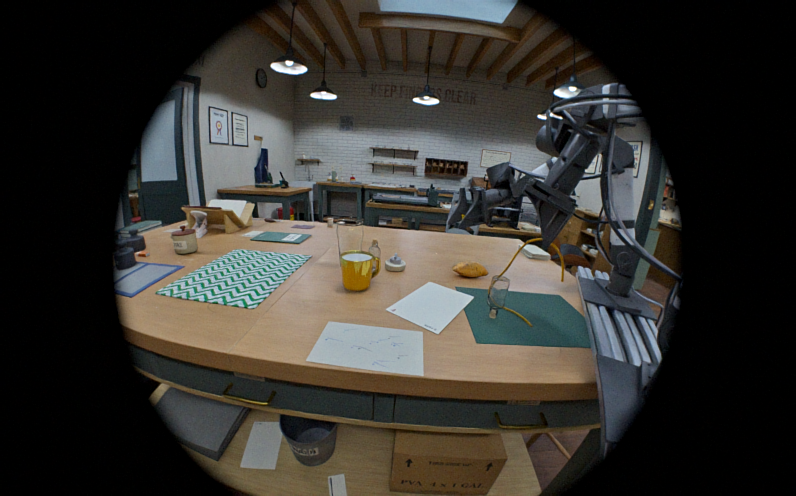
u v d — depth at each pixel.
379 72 4.540
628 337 0.453
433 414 0.482
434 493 0.785
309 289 0.649
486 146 4.921
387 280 0.738
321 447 0.809
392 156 5.078
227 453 0.832
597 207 3.573
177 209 2.739
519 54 3.594
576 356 0.459
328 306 0.578
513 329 0.541
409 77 4.551
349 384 0.410
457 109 4.715
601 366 0.366
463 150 4.972
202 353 0.409
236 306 0.538
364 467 0.873
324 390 0.473
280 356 0.413
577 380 0.398
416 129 4.878
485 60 4.039
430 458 0.707
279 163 4.557
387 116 4.817
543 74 3.780
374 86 4.634
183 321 0.464
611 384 0.327
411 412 0.483
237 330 0.463
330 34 3.490
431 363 0.429
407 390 0.409
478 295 0.688
